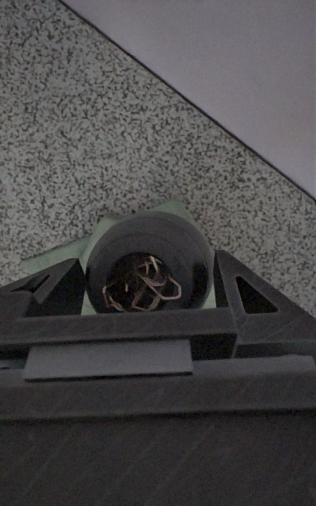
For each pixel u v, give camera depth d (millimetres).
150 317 73
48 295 93
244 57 153
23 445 58
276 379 61
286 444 56
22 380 72
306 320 97
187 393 60
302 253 257
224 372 70
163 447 57
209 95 212
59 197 244
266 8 119
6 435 60
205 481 53
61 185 243
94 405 59
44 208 245
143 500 51
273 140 211
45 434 60
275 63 142
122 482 53
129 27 199
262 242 255
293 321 97
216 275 125
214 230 252
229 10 131
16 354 79
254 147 241
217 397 59
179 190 246
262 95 172
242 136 237
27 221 246
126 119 237
